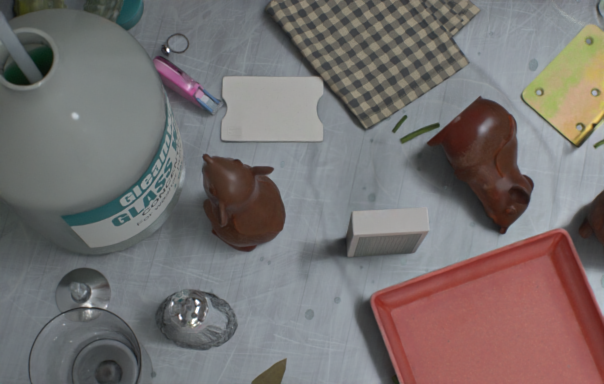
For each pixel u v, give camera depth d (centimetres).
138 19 93.0
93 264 87.6
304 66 92.3
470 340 85.5
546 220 89.0
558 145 90.7
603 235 84.4
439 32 92.8
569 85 91.9
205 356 85.8
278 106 90.9
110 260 87.7
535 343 85.5
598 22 93.7
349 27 92.7
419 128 91.0
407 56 92.2
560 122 91.0
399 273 87.7
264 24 93.3
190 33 93.0
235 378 85.3
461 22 93.2
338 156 90.3
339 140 90.6
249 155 90.2
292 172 89.8
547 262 87.2
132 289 87.1
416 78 91.9
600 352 84.7
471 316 86.0
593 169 90.2
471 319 85.9
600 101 91.5
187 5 93.7
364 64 91.9
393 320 85.8
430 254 88.1
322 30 92.7
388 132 90.9
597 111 91.3
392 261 87.9
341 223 88.7
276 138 90.2
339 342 86.2
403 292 85.3
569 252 85.7
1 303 86.7
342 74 91.3
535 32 93.4
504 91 91.9
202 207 89.0
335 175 89.8
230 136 90.2
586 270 87.9
